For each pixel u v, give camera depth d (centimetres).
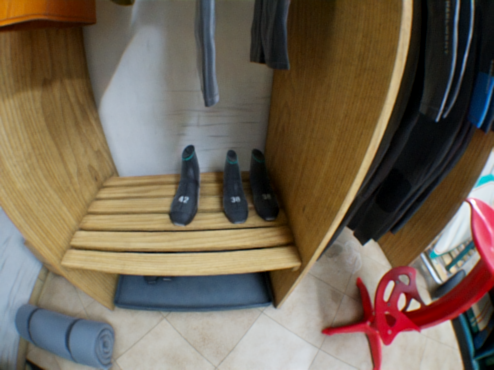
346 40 25.5
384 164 42.0
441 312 33.6
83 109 60.3
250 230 62.2
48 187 44.0
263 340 68.6
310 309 78.9
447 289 58.1
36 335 39.9
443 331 49.8
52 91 40.9
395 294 53.4
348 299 80.8
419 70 24.8
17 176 30.9
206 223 63.9
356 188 31.6
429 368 36.7
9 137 26.6
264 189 70.1
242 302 82.2
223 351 64.7
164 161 93.5
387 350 55.6
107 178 82.2
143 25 52.3
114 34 51.9
